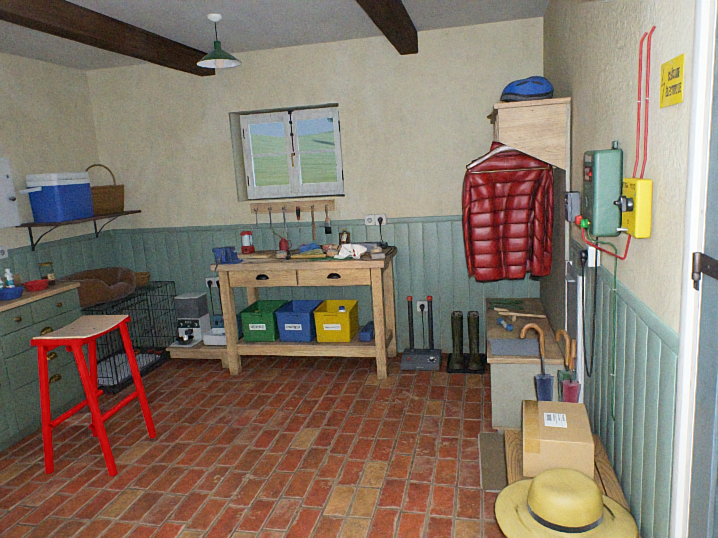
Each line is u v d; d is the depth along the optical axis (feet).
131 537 7.704
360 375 13.077
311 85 13.606
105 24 9.978
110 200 14.117
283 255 13.175
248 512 8.094
